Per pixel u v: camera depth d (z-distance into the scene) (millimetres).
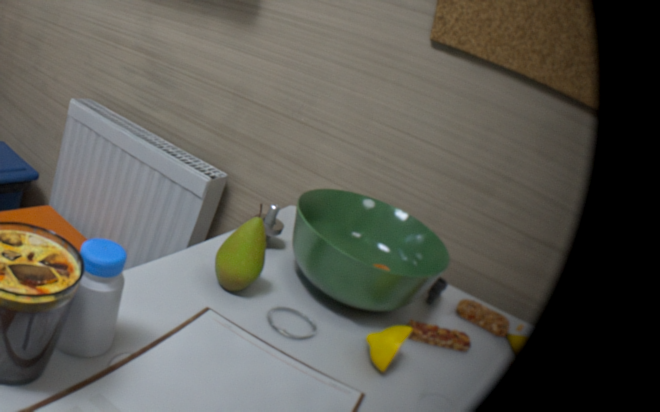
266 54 897
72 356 344
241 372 347
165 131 1101
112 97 1249
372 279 403
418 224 545
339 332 421
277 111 874
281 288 511
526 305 406
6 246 312
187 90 1054
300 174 826
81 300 337
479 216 531
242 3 943
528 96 473
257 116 909
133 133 1067
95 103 1246
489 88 537
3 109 1718
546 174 430
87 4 1344
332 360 369
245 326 426
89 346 343
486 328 386
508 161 498
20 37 1635
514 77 497
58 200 1268
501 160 510
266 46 897
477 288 504
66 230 1093
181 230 925
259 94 908
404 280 385
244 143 931
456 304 469
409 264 521
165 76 1107
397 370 340
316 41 810
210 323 420
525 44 470
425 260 492
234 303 469
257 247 473
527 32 465
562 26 404
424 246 512
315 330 419
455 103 590
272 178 874
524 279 426
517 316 415
